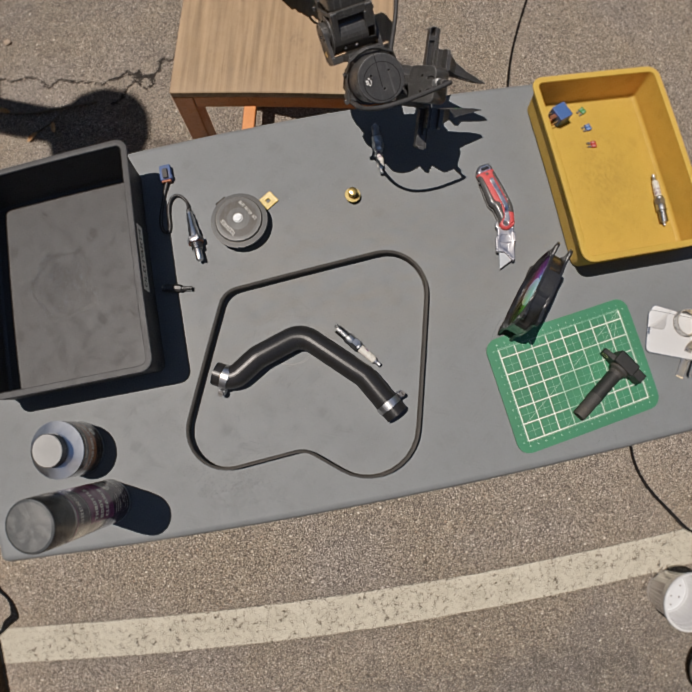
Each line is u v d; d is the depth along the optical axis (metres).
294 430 0.826
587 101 0.882
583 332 0.837
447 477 0.816
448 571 1.512
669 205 0.858
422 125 0.801
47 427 0.752
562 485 1.538
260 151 0.878
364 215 0.864
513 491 1.537
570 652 1.480
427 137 0.880
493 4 1.724
